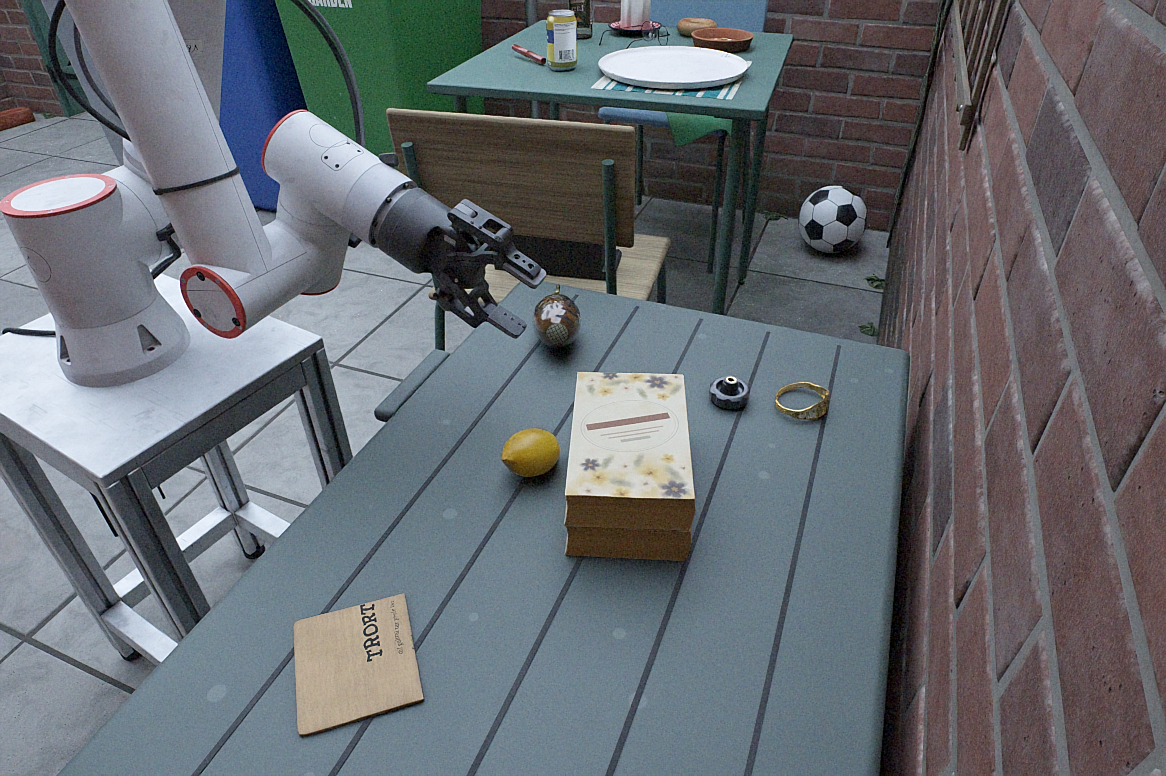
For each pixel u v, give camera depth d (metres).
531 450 0.714
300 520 0.703
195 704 0.552
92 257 0.796
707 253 2.472
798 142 2.538
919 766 0.521
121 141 2.806
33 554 1.443
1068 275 0.432
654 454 0.657
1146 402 0.291
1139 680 0.252
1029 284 0.522
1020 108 0.704
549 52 1.582
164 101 0.625
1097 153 0.437
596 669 0.575
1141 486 0.278
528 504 0.719
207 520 1.331
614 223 1.131
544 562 0.661
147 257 0.862
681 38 1.859
